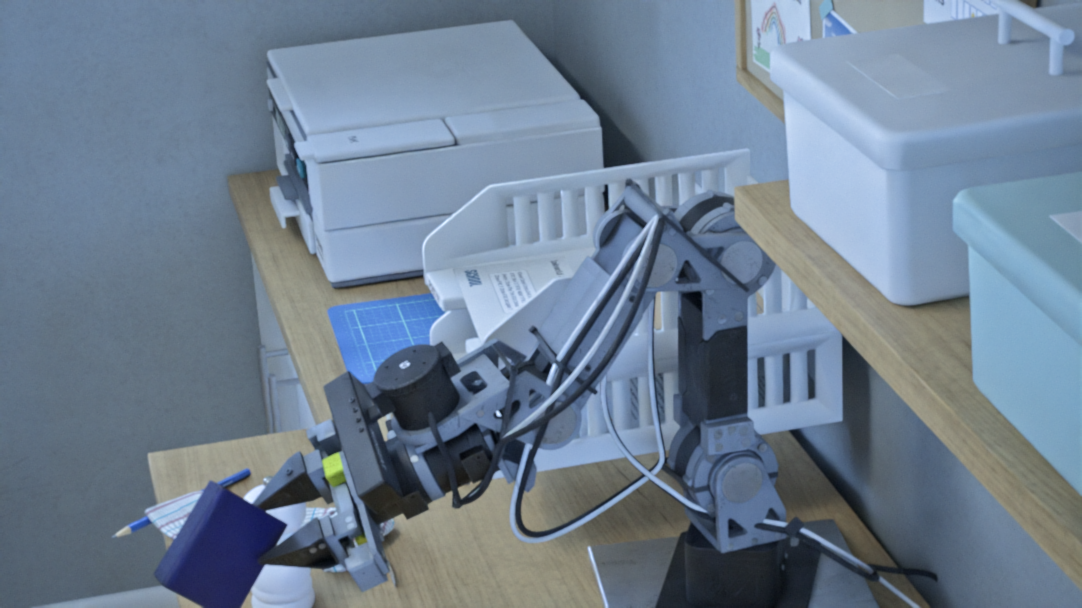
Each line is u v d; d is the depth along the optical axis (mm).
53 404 3259
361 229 2744
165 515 2255
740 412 1946
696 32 2560
